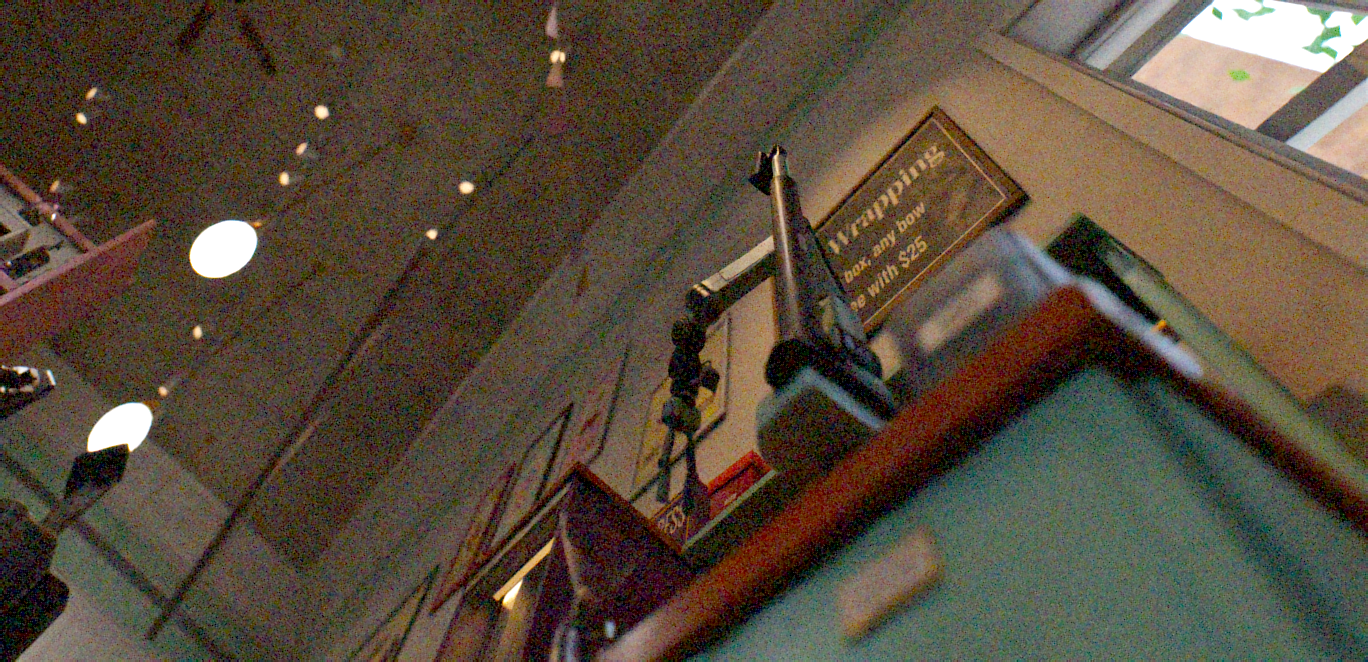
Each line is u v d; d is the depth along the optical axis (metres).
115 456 1.630
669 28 3.414
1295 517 0.203
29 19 4.617
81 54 4.560
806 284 0.653
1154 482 0.209
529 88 3.705
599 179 3.717
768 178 1.008
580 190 3.765
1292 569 0.179
